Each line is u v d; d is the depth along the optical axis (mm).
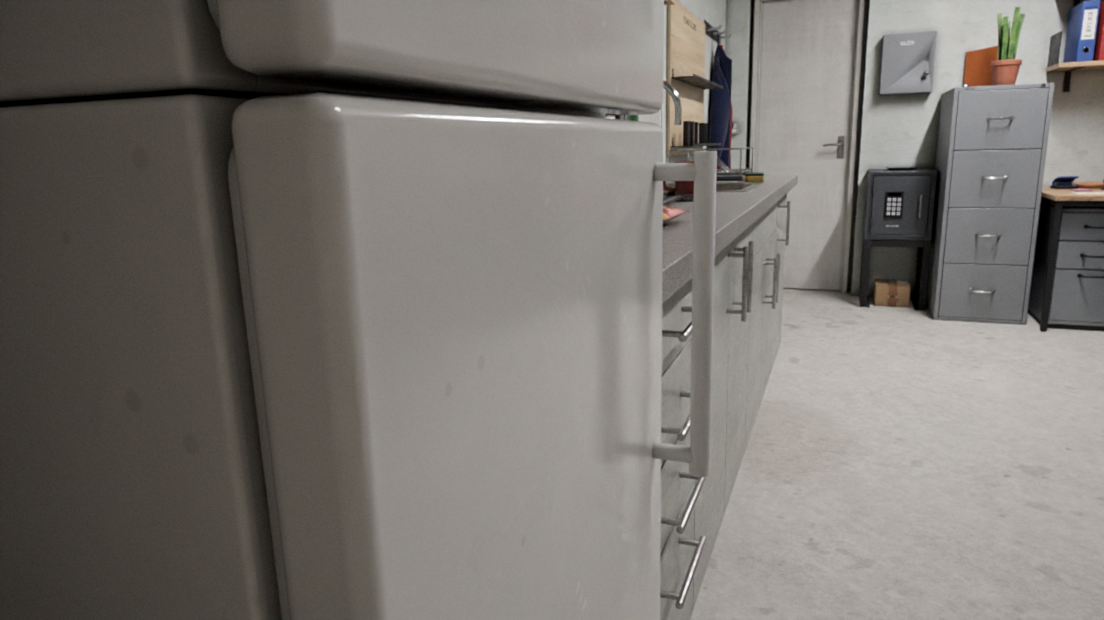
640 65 659
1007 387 3118
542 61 450
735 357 1834
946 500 2162
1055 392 3042
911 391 3099
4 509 393
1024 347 3699
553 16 462
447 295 357
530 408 463
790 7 4912
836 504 2155
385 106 305
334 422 296
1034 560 1845
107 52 298
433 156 337
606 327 607
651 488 797
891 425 2738
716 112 4473
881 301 4683
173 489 340
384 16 296
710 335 743
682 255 958
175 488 339
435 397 351
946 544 1928
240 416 321
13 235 343
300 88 345
